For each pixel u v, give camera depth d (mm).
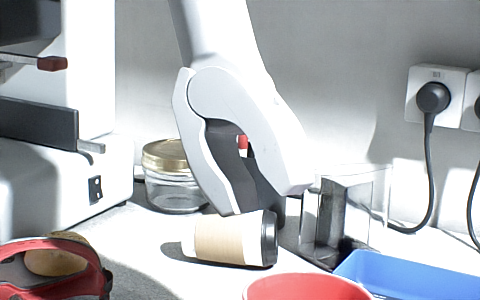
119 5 1240
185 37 678
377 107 1081
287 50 1124
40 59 892
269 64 1143
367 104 1087
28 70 1027
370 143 1098
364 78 1081
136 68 1252
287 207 1124
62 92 1009
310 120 1132
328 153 1131
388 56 1058
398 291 864
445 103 979
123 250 961
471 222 1007
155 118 1257
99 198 1021
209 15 668
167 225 1043
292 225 1060
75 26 987
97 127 1059
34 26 936
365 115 1092
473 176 1041
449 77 986
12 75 1042
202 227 916
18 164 954
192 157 661
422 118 1014
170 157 1057
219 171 665
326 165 1137
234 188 672
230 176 678
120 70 1267
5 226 892
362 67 1078
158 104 1248
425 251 993
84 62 1012
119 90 1277
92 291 814
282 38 1124
